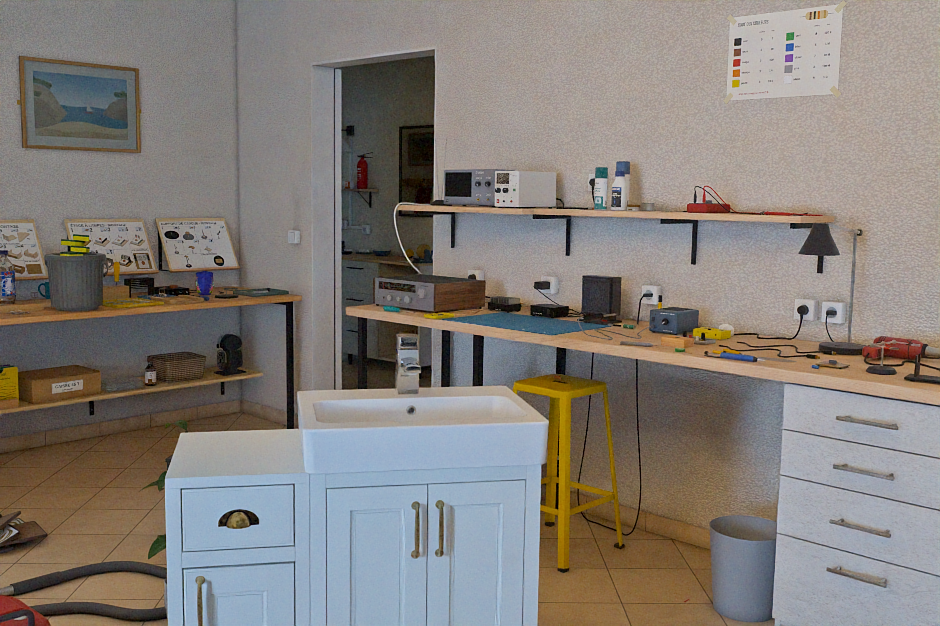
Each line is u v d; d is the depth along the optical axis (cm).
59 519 403.2
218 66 571.8
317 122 537.0
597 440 415.1
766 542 309.8
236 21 577.0
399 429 212.1
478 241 454.4
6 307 451.9
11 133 491.9
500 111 438.9
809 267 344.3
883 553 272.3
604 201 378.0
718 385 372.9
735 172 361.2
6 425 503.8
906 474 266.2
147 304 484.0
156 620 310.2
